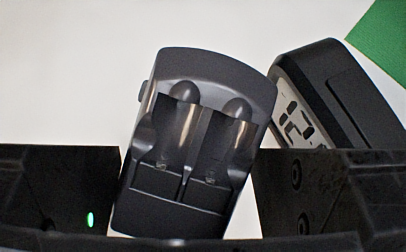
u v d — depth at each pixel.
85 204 0.093
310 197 0.075
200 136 0.125
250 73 0.126
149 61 0.276
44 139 0.248
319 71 0.184
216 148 0.131
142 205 0.125
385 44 0.285
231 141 0.130
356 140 0.167
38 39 0.289
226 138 0.131
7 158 0.054
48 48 0.284
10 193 0.050
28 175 0.056
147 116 0.121
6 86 0.268
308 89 0.180
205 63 0.122
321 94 0.177
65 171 0.077
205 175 0.132
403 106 0.261
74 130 0.251
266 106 0.122
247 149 0.125
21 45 0.287
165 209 0.126
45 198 0.064
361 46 0.283
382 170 0.057
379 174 0.057
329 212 0.063
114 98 0.262
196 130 0.125
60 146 0.074
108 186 0.124
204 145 0.128
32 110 0.258
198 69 0.120
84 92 0.264
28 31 0.294
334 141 0.170
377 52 0.281
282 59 0.192
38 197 0.060
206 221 0.127
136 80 0.269
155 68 0.120
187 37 0.286
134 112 0.257
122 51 0.281
